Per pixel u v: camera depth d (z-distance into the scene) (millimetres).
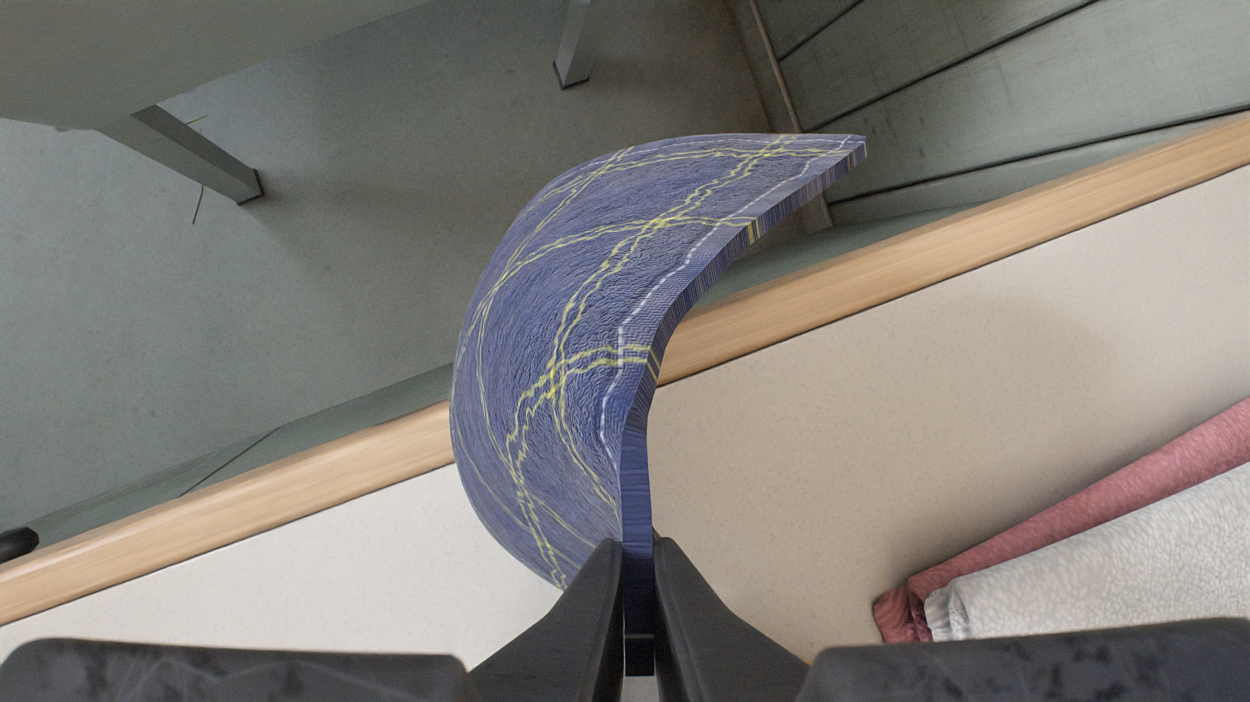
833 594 412
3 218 1184
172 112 1207
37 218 1191
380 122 1244
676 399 398
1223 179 425
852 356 406
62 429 1212
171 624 377
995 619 346
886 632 409
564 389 173
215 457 1023
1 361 1195
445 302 1269
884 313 407
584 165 310
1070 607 348
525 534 287
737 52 1297
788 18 1125
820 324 404
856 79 1014
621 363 165
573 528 217
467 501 389
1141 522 356
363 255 1252
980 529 419
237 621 380
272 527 381
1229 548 357
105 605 372
